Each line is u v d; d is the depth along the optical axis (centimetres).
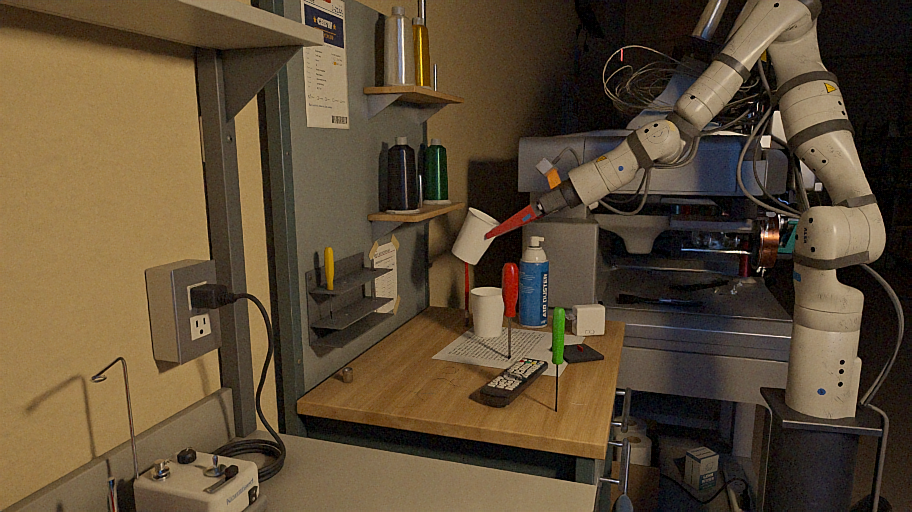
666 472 193.7
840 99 96.0
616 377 104.3
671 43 1003.9
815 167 97.1
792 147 98.0
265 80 74.8
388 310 127.6
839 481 93.4
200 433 78.1
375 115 113.8
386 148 122.6
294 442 83.4
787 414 94.8
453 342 122.7
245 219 87.9
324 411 93.7
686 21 975.1
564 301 158.3
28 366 57.9
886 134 673.5
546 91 322.6
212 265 75.5
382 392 97.9
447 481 73.5
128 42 66.9
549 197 108.6
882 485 223.0
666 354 152.4
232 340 82.2
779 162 137.7
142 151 69.5
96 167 63.9
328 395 96.8
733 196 143.7
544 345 120.5
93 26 62.7
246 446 80.0
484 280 219.6
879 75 916.7
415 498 70.0
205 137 77.7
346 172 107.1
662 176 140.5
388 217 114.4
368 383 101.7
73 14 55.7
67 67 60.2
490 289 130.3
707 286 180.5
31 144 57.1
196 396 80.1
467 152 191.2
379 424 90.9
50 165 59.0
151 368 72.5
